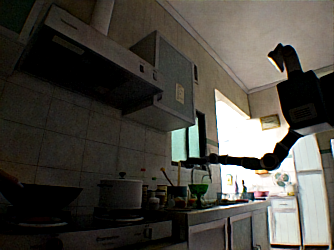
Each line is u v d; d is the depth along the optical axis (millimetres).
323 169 3051
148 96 1254
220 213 1117
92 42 843
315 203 2687
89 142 1212
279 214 2942
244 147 4091
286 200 2935
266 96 4063
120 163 1358
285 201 2941
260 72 3653
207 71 2905
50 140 1031
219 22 2573
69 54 864
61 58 889
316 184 2750
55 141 1051
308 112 709
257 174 3768
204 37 2847
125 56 987
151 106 1275
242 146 4125
